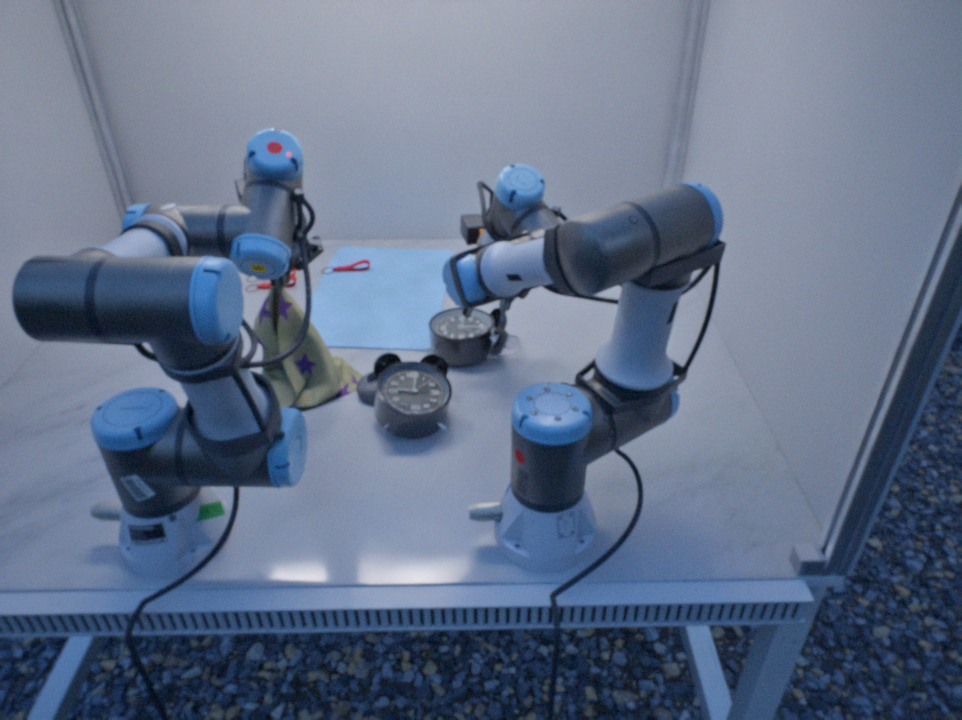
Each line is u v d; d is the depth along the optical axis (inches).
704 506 37.11
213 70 55.34
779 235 40.57
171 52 54.55
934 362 26.61
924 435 83.26
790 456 39.42
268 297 42.99
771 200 41.63
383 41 54.42
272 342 43.74
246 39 54.14
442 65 55.48
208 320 23.23
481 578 33.34
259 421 27.98
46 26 50.56
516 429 30.82
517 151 59.40
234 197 61.14
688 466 39.59
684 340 50.10
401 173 60.26
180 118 57.33
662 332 30.59
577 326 51.60
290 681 57.69
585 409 30.83
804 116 37.31
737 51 46.82
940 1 26.28
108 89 55.97
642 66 55.82
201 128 57.81
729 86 48.37
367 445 40.98
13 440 41.29
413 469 39.36
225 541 31.54
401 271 58.28
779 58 40.33
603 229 25.39
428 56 55.09
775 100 40.93
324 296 54.88
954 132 25.58
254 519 36.33
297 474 31.82
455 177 60.55
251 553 34.54
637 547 34.87
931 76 26.85
